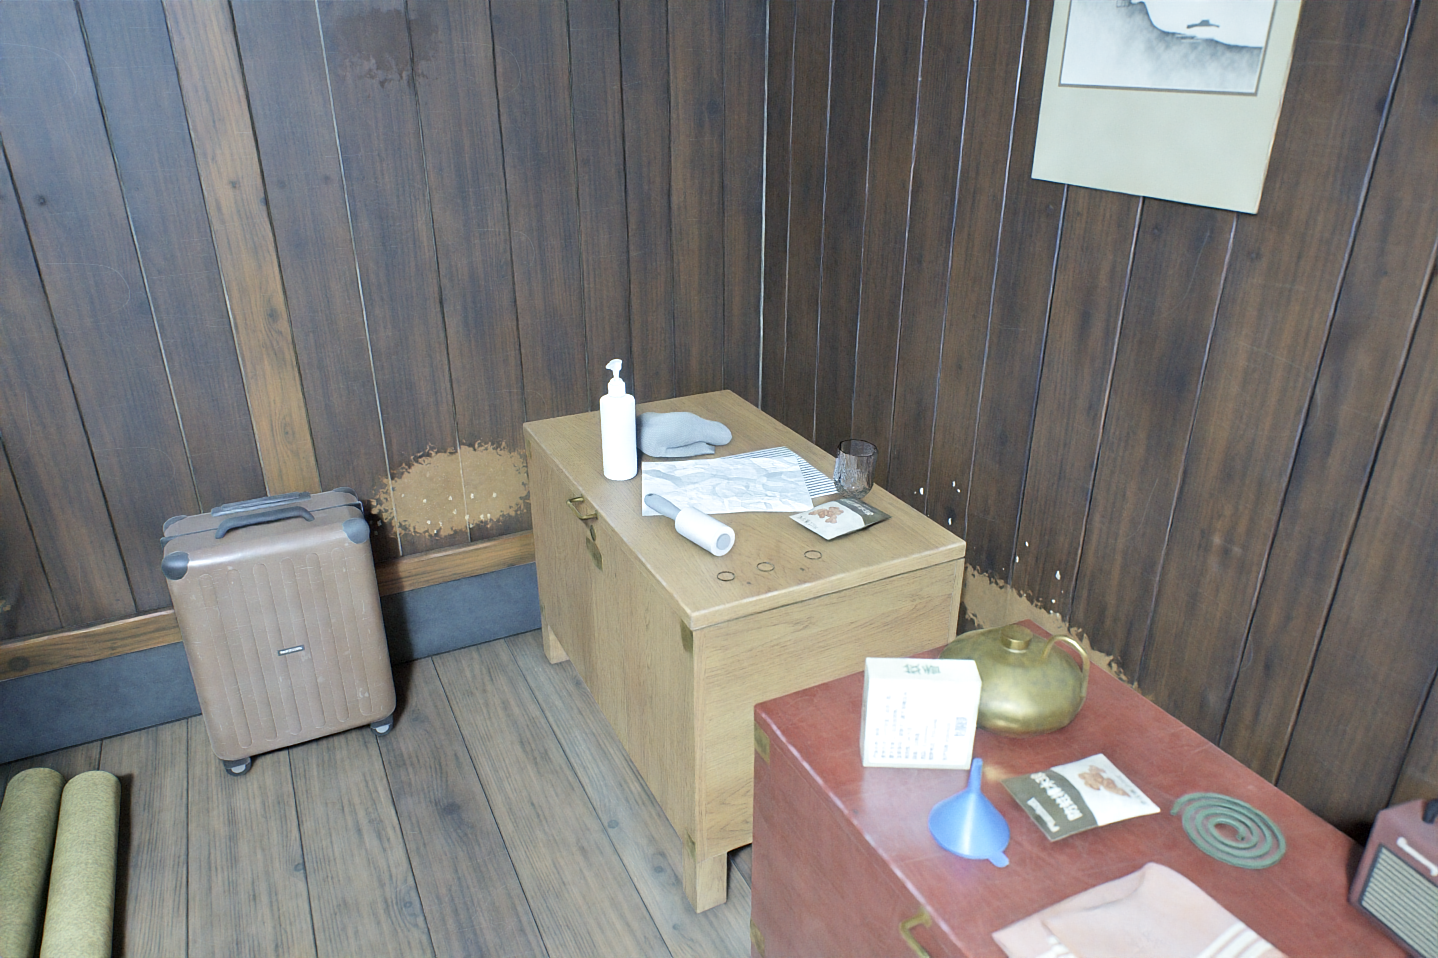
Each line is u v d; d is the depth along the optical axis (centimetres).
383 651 206.9
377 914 171.8
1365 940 100.1
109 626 204.6
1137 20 134.8
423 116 196.9
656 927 169.6
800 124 216.9
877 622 164.3
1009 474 176.3
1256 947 97.0
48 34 166.3
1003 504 179.3
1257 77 121.1
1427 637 116.0
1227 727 143.9
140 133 177.1
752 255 241.9
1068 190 152.8
